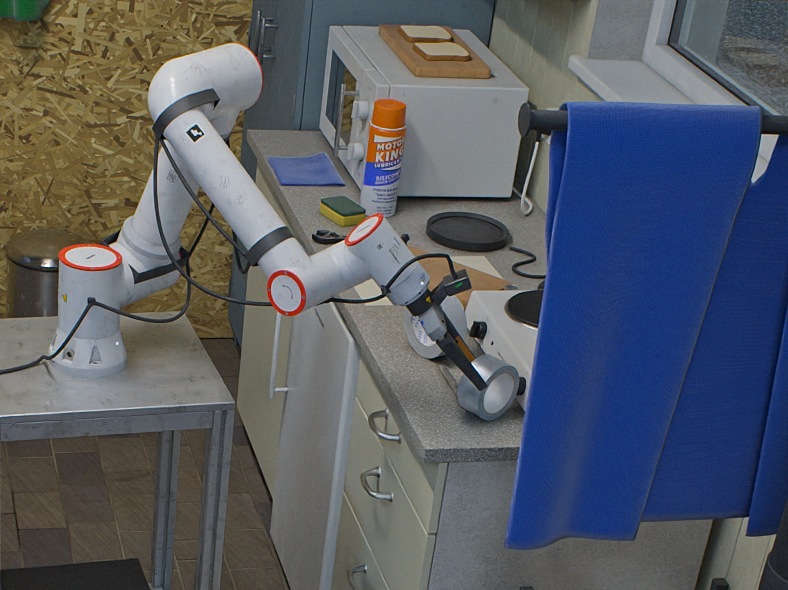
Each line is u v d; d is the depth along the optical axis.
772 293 2.300
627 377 2.247
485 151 3.832
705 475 2.444
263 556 4.179
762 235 2.245
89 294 3.076
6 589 3.517
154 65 4.690
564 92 3.761
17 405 3.036
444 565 3.028
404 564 3.126
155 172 2.856
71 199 4.856
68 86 4.674
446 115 3.765
